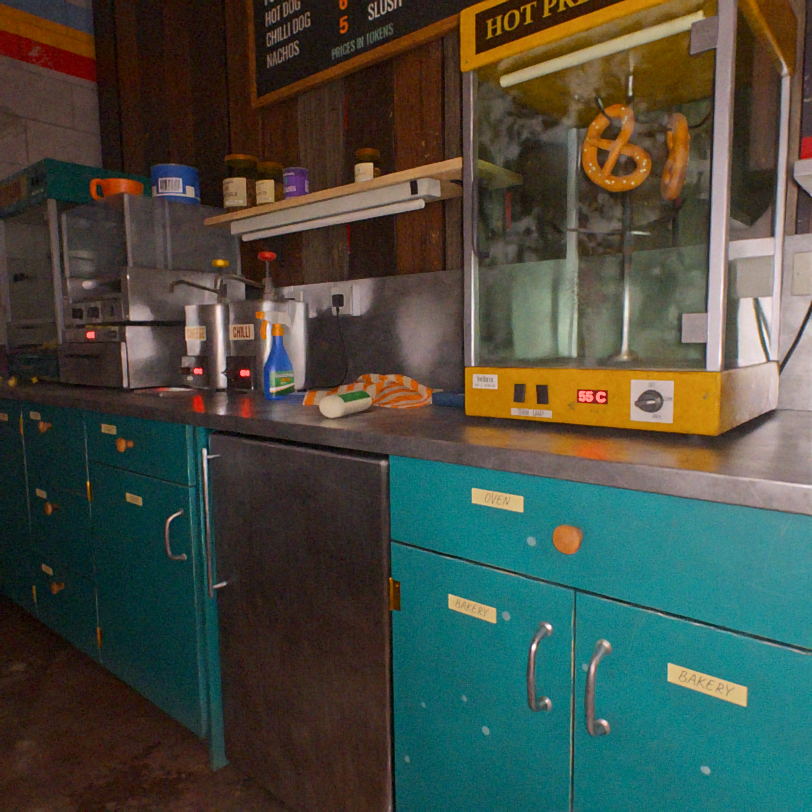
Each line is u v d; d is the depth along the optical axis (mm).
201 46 2374
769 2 920
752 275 1238
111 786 1484
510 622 900
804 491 631
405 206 1532
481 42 1024
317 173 2026
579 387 972
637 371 912
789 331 1206
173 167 2094
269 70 2097
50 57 2780
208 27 2335
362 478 1114
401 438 978
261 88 2132
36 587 2165
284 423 1165
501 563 901
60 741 1655
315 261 2069
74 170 2249
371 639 1136
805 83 1209
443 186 1560
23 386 2235
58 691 1892
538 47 971
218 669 1520
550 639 860
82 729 1704
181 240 2584
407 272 1819
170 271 1963
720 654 717
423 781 1041
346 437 1059
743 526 689
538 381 1017
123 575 1711
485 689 940
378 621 1120
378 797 1161
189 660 1516
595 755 831
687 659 741
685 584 735
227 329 1829
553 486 836
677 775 762
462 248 1686
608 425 947
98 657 1871
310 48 1962
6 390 2127
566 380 985
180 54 2470
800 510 635
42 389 2076
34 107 2743
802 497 633
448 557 965
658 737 773
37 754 1604
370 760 1167
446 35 1659
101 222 2517
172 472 1489
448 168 1405
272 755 1374
